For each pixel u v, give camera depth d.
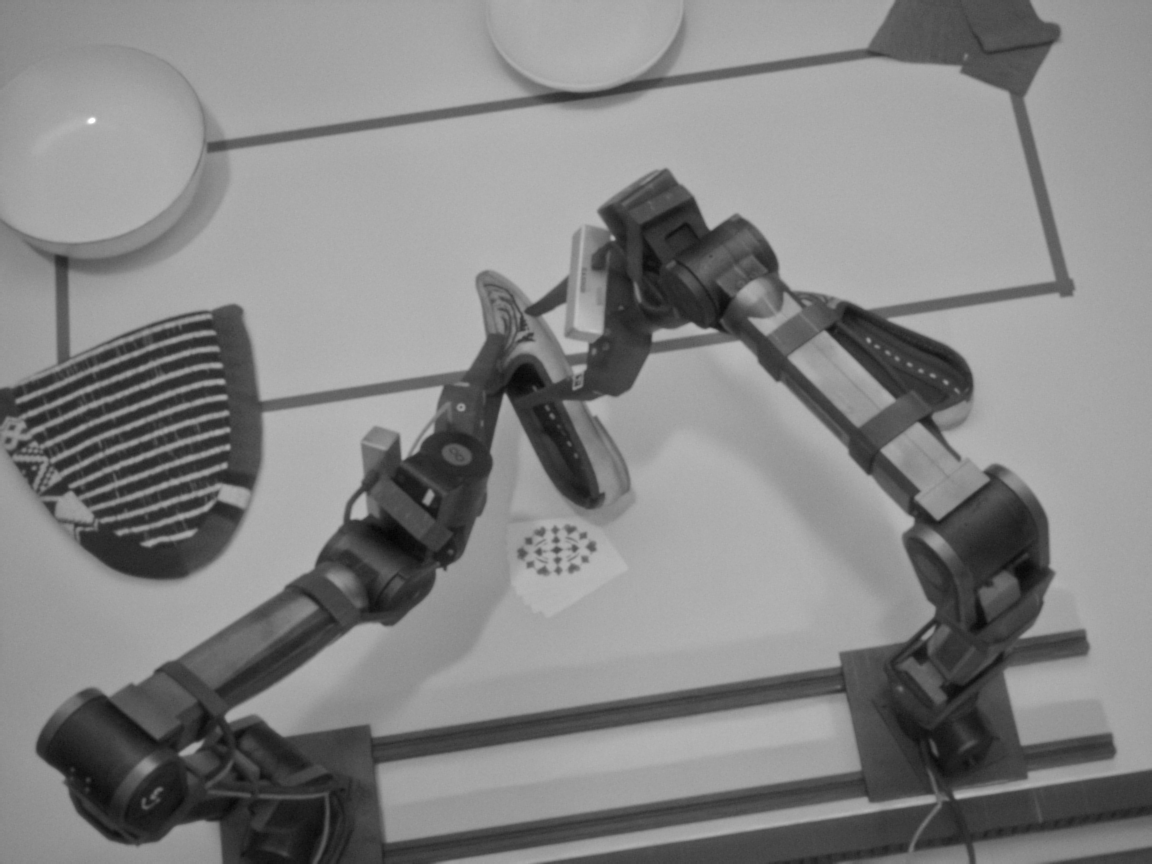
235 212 2.106
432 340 2.031
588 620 1.901
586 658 1.885
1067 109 2.098
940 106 2.108
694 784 1.831
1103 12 2.144
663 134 2.114
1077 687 1.847
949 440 1.954
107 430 1.989
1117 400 1.961
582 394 1.711
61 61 2.096
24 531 1.972
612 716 1.840
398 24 2.191
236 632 1.513
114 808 1.398
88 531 1.946
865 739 1.812
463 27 2.184
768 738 1.844
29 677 1.910
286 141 2.138
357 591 1.577
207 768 1.579
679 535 1.930
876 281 2.029
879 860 2.383
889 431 1.456
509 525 1.942
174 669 1.465
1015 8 2.147
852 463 1.950
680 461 1.961
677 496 1.947
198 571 1.944
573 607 1.907
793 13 2.167
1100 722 1.832
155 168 2.113
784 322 1.503
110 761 1.400
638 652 1.885
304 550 1.946
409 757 1.849
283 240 2.089
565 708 1.846
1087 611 1.876
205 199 2.114
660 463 1.962
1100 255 2.026
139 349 2.024
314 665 1.898
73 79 2.117
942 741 1.740
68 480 1.970
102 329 2.058
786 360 1.494
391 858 1.799
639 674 1.876
